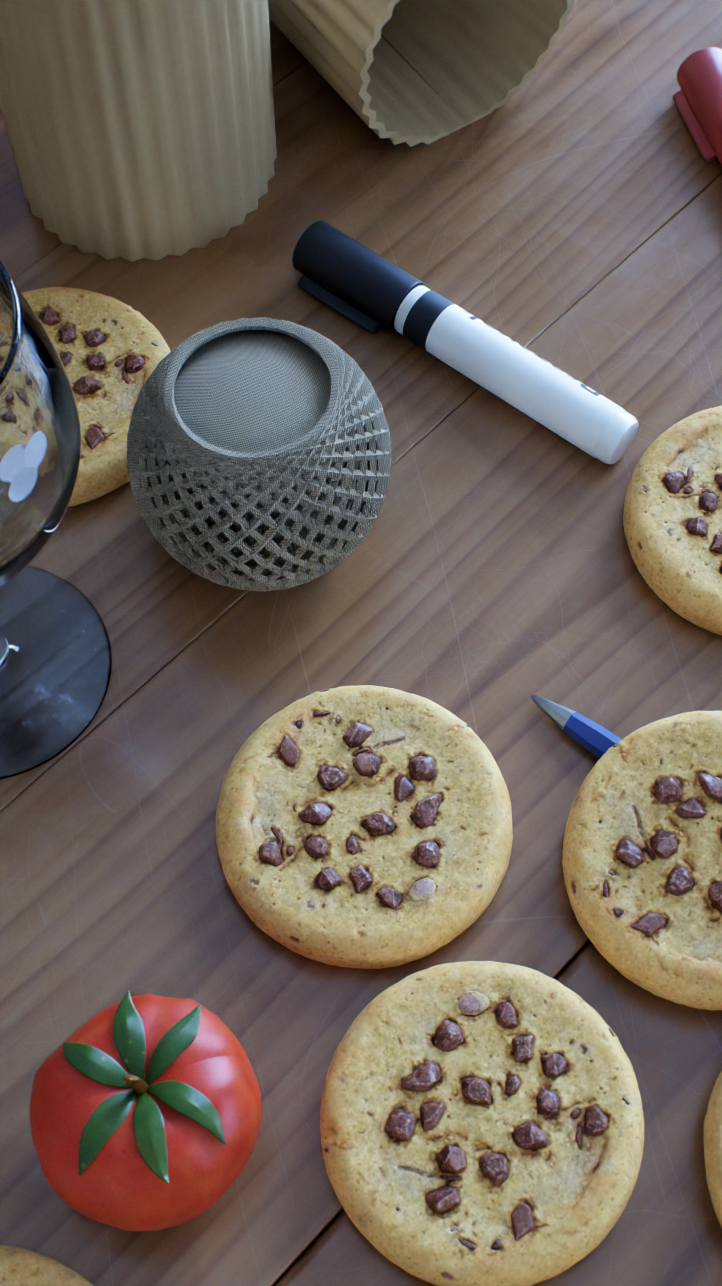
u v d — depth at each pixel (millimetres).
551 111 637
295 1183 449
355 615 532
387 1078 448
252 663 524
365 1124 442
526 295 594
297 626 530
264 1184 449
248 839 479
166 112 548
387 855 478
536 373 555
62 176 575
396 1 563
